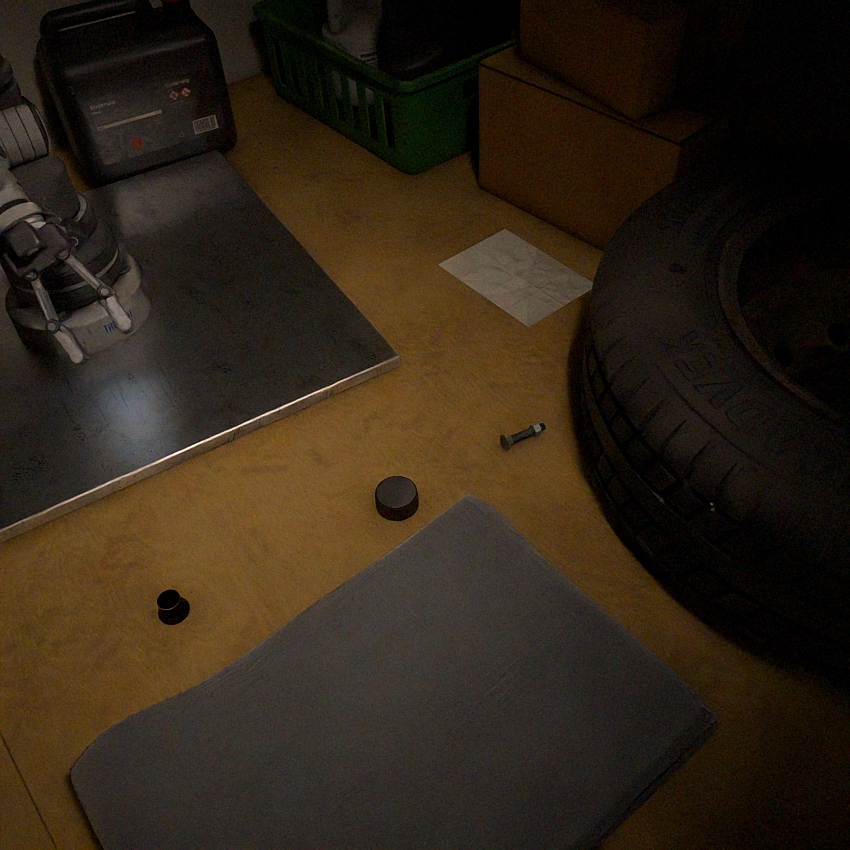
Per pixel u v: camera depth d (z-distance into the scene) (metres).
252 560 0.845
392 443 0.944
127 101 1.254
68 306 1.011
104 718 0.738
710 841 0.648
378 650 0.731
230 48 1.534
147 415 0.964
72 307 1.016
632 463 0.758
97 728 0.732
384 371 1.017
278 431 0.964
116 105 1.250
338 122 1.409
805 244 0.933
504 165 1.221
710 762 0.689
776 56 1.462
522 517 0.867
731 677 0.739
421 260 1.174
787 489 0.634
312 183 1.324
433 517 0.871
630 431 0.738
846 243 0.944
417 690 0.706
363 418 0.972
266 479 0.916
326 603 0.773
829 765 0.683
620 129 1.034
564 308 1.090
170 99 1.284
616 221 1.121
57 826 0.676
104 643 0.788
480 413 0.969
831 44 1.370
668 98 1.021
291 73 1.452
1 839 0.671
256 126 1.459
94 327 1.017
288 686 0.710
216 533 0.869
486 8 1.328
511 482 0.899
